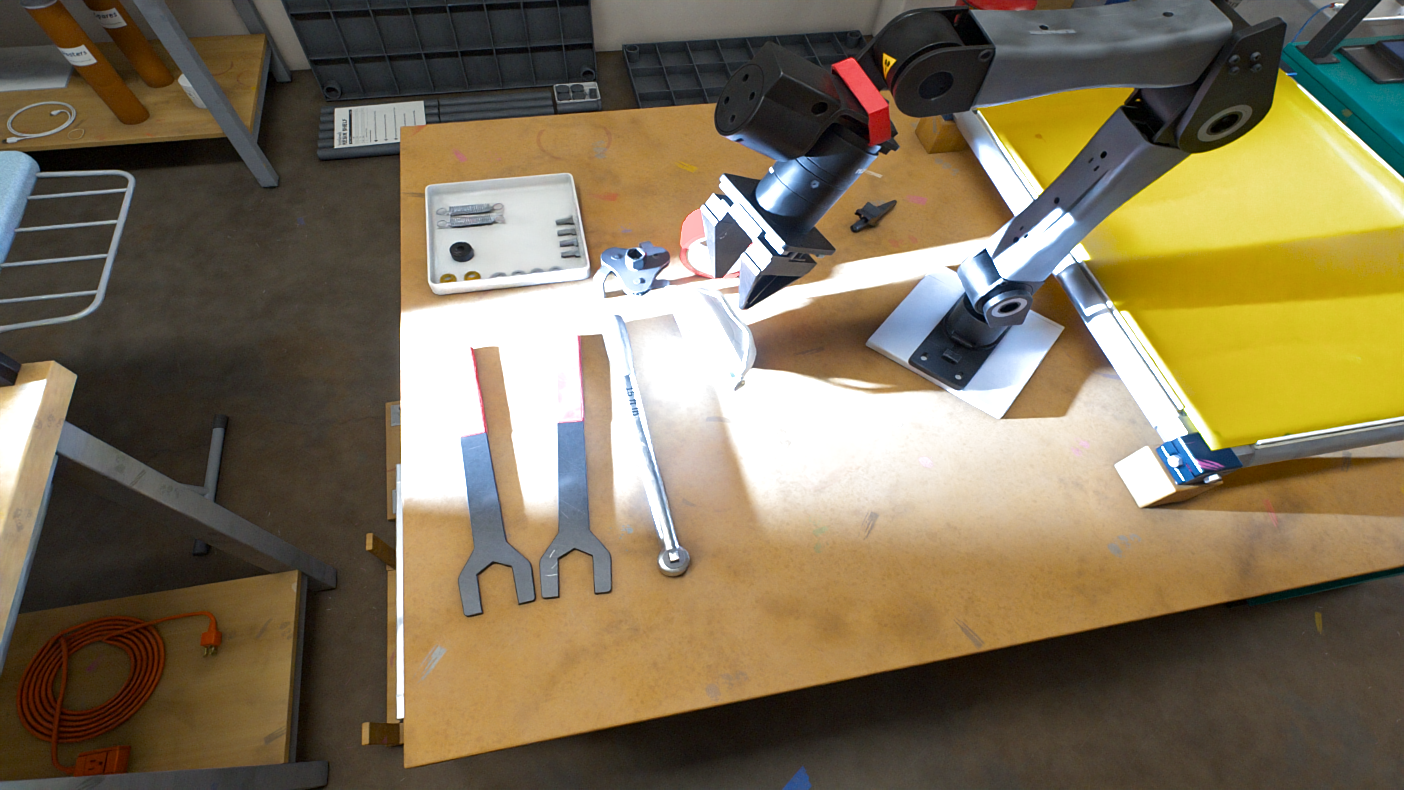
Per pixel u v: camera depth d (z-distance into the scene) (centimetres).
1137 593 72.4
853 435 80.8
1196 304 82.0
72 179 210.3
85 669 121.1
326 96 235.2
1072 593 72.0
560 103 236.4
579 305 88.9
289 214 207.4
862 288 93.0
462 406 79.0
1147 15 49.0
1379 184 95.3
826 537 73.9
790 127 49.6
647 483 74.0
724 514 74.7
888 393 84.2
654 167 103.7
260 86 212.8
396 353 182.9
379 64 232.6
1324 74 119.9
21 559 67.5
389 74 235.9
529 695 64.1
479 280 87.2
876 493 77.0
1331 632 156.1
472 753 61.4
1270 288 84.4
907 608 70.3
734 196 59.3
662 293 90.7
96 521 154.7
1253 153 98.2
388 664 139.6
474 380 80.9
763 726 139.6
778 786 134.1
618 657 66.3
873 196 102.8
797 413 82.0
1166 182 94.0
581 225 93.2
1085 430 82.8
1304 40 149.2
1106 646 151.8
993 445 81.1
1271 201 93.1
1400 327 82.0
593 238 95.3
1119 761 139.7
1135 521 76.8
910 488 77.5
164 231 201.2
